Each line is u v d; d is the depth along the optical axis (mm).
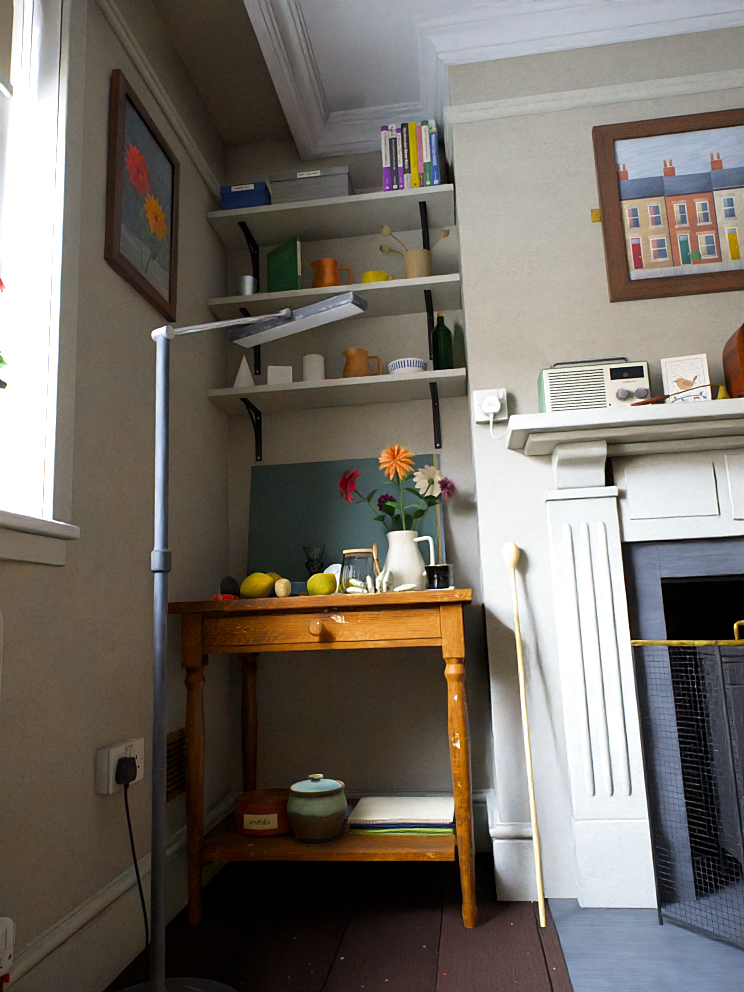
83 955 1314
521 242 2007
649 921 1569
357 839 1714
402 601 1673
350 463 2314
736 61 2011
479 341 1975
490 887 1804
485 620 1897
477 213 2039
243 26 2075
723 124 1960
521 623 1836
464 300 2001
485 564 1873
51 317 1370
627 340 1921
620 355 1917
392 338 2381
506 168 2050
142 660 1668
